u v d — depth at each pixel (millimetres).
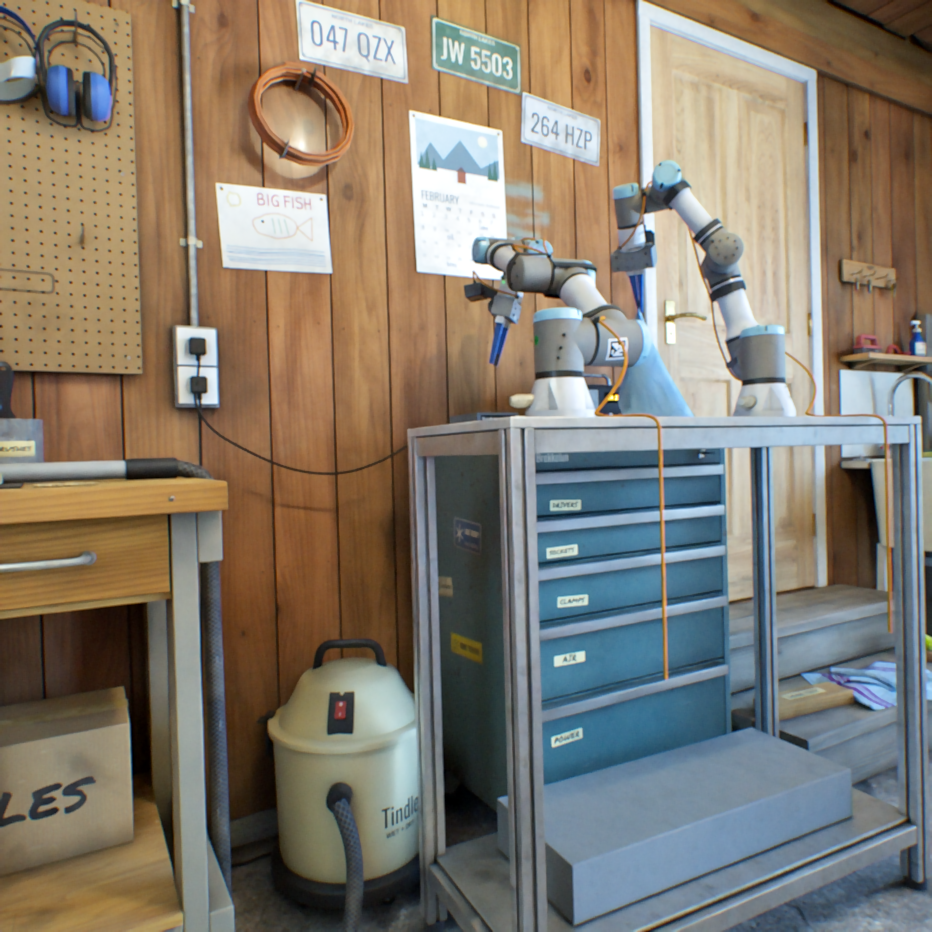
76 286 1477
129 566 1031
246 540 1675
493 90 2027
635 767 1479
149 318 1572
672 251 2384
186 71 1593
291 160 1671
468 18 1986
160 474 1311
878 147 2990
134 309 1532
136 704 1556
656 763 1495
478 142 2000
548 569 1481
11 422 1272
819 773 1429
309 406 1753
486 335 2012
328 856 1365
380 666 1516
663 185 1536
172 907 1078
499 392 2033
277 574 1712
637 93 2305
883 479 2697
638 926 1132
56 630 1480
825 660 2325
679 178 1531
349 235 1807
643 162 2297
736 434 1199
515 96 2065
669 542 1704
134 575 1034
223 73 1652
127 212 1526
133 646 1553
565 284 1420
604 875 1162
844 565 2861
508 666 1025
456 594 1685
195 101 1621
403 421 1881
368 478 1831
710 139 2484
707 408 2472
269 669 1701
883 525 2712
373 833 1375
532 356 2092
